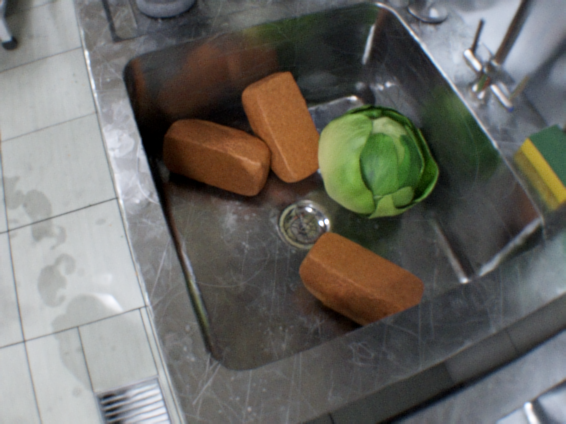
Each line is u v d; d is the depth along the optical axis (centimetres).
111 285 148.4
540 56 69.3
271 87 90.7
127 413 138.0
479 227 79.9
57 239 156.7
